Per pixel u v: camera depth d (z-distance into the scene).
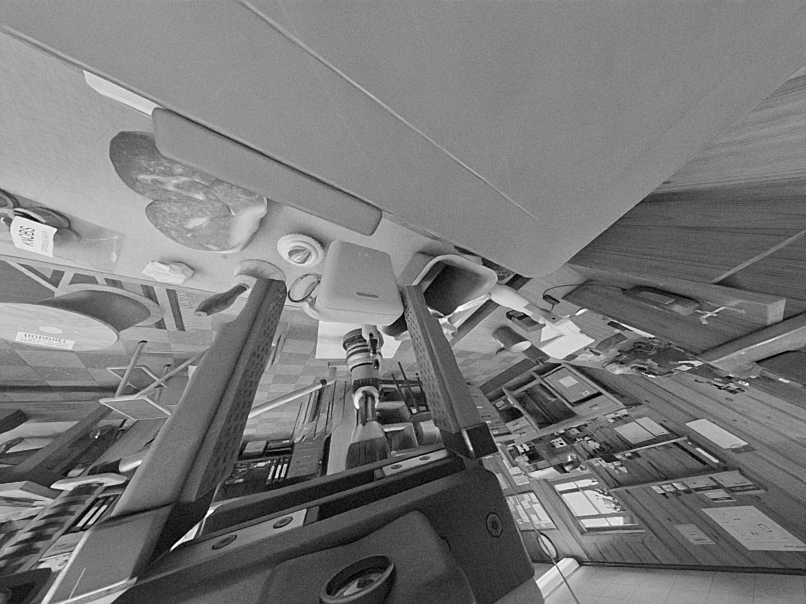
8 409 1.078
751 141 0.222
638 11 0.064
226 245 0.231
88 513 1.823
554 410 3.090
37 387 1.243
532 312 0.290
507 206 0.104
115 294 0.906
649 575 1.859
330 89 0.063
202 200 0.206
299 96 0.063
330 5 0.052
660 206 0.338
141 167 0.185
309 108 0.065
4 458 1.433
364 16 0.054
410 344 1.777
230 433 0.052
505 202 0.102
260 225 0.271
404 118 0.070
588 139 0.087
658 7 0.064
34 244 0.219
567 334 0.278
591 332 0.796
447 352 0.085
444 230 0.107
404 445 1.708
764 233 0.244
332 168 0.078
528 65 0.067
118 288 0.905
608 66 0.072
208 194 0.204
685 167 0.285
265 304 0.079
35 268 0.792
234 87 0.059
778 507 1.586
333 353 0.796
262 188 0.078
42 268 0.797
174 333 1.162
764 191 0.273
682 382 2.181
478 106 0.072
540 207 0.107
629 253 0.351
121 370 1.001
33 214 0.206
